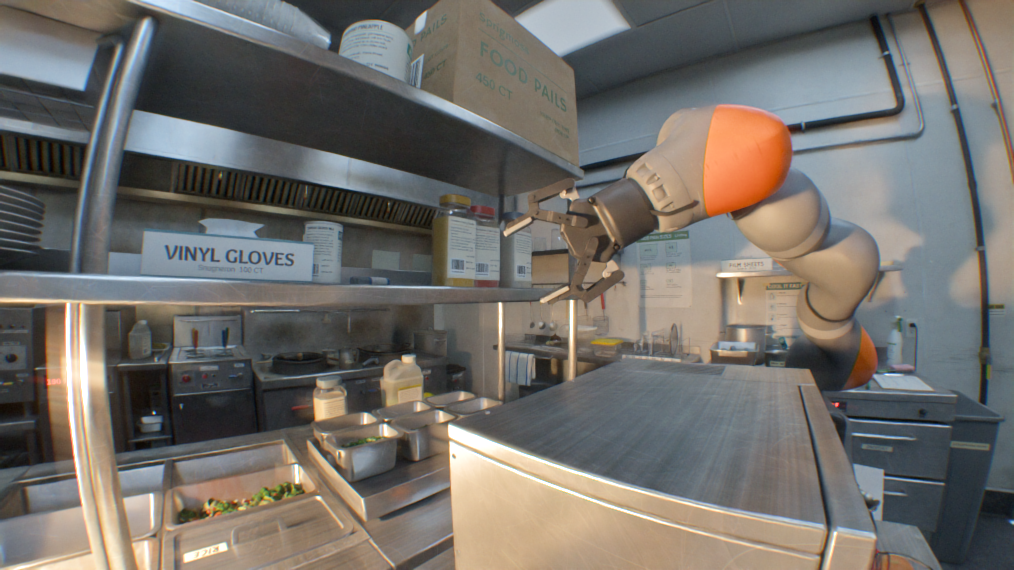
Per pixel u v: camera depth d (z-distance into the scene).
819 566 0.144
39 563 0.241
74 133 0.917
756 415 0.337
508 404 0.441
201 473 0.660
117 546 0.205
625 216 0.369
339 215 3.036
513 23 0.754
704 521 0.190
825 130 1.713
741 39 1.948
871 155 1.529
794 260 0.544
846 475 0.185
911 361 1.341
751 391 0.426
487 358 3.608
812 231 0.401
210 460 0.684
